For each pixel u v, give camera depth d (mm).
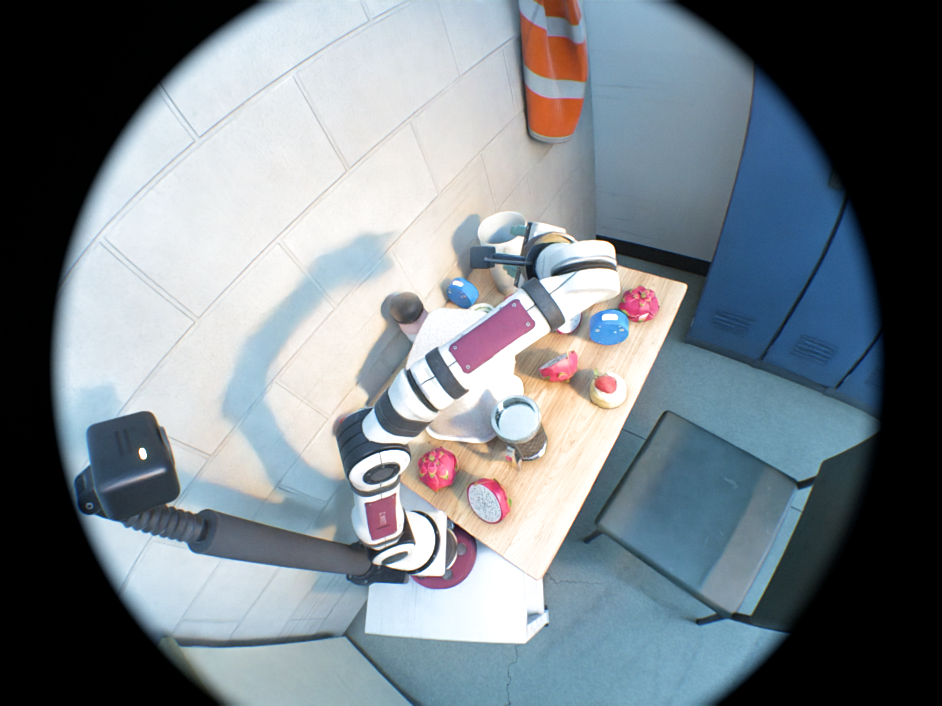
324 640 1151
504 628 731
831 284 947
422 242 949
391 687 1125
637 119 1348
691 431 964
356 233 779
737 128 1143
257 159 563
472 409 745
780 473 840
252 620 931
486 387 771
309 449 897
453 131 884
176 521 346
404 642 1298
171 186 477
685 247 1697
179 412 608
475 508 750
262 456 790
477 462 823
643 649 1085
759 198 913
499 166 1084
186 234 521
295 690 822
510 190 1177
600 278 308
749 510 823
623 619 1151
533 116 1048
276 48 505
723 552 796
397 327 992
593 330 843
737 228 1027
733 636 1016
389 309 943
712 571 783
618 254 1983
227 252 583
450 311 821
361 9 577
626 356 854
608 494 1380
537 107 1016
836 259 879
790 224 908
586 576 1255
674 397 1496
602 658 1106
